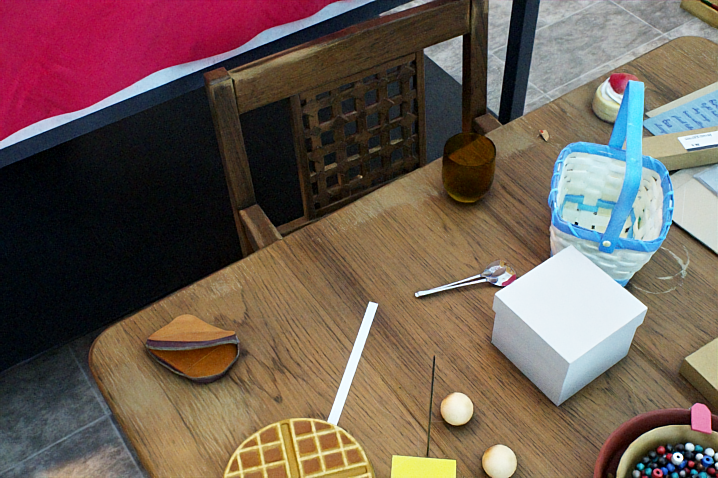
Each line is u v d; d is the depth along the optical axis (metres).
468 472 1.065
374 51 1.447
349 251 1.302
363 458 1.037
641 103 1.153
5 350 1.825
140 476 1.885
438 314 1.222
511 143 1.448
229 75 1.344
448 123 2.260
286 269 1.282
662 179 1.238
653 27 2.901
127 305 1.895
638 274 1.260
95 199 2.109
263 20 1.530
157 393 1.147
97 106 1.454
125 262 1.976
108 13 1.348
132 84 1.454
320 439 1.057
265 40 1.565
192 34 1.455
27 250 2.006
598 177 1.301
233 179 1.455
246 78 1.360
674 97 1.515
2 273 1.963
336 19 1.641
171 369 1.162
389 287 1.256
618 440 1.038
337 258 1.293
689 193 1.354
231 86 1.353
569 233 1.164
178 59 1.479
